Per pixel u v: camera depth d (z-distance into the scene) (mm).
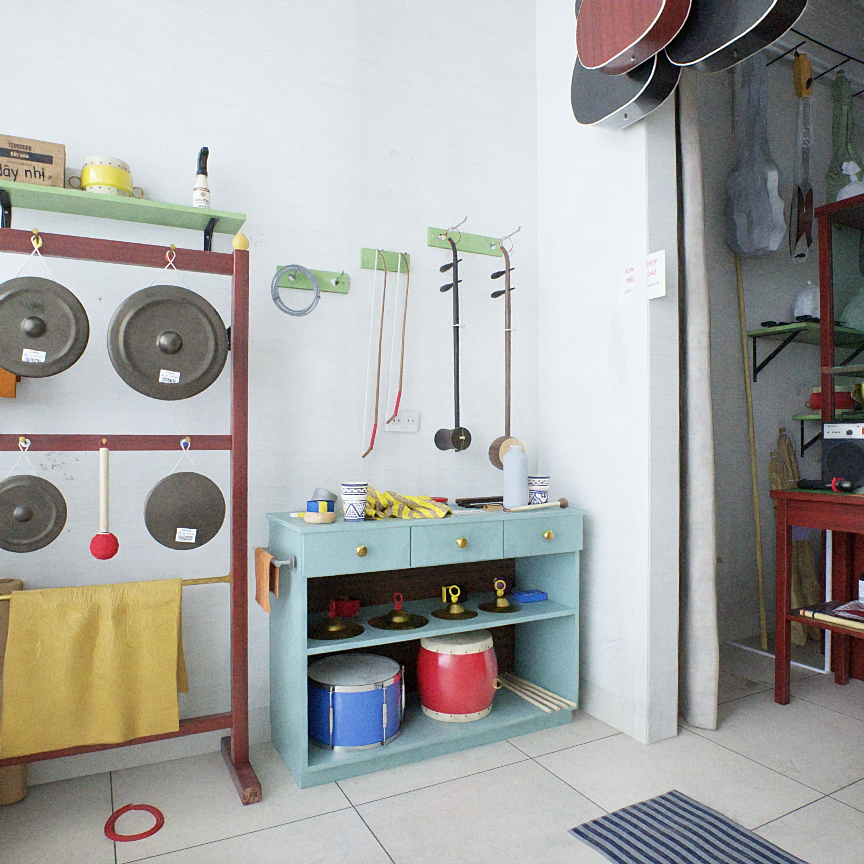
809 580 3229
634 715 2180
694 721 2254
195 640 2061
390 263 2369
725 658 2977
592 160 2392
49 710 1677
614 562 2282
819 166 3623
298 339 2227
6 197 1755
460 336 2521
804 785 1852
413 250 2432
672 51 1818
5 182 1687
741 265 3290
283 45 2209
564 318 2536
